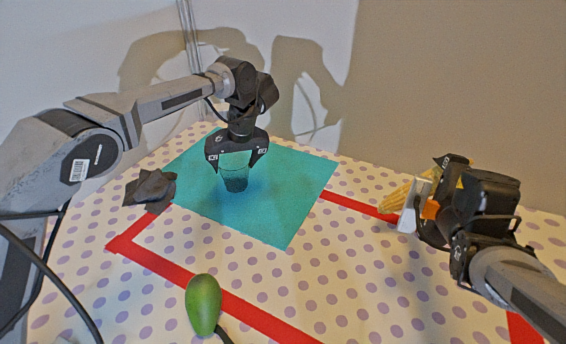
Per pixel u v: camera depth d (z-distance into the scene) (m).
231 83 0.501
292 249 0.676
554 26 0.583
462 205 0.395
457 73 0.673
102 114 0.354
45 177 0.319
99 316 0.574
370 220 0.738
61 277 0.637
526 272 0.279
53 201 0.337
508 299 0.260
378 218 0.742
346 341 0.533
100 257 0.670
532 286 0.245
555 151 0.680
